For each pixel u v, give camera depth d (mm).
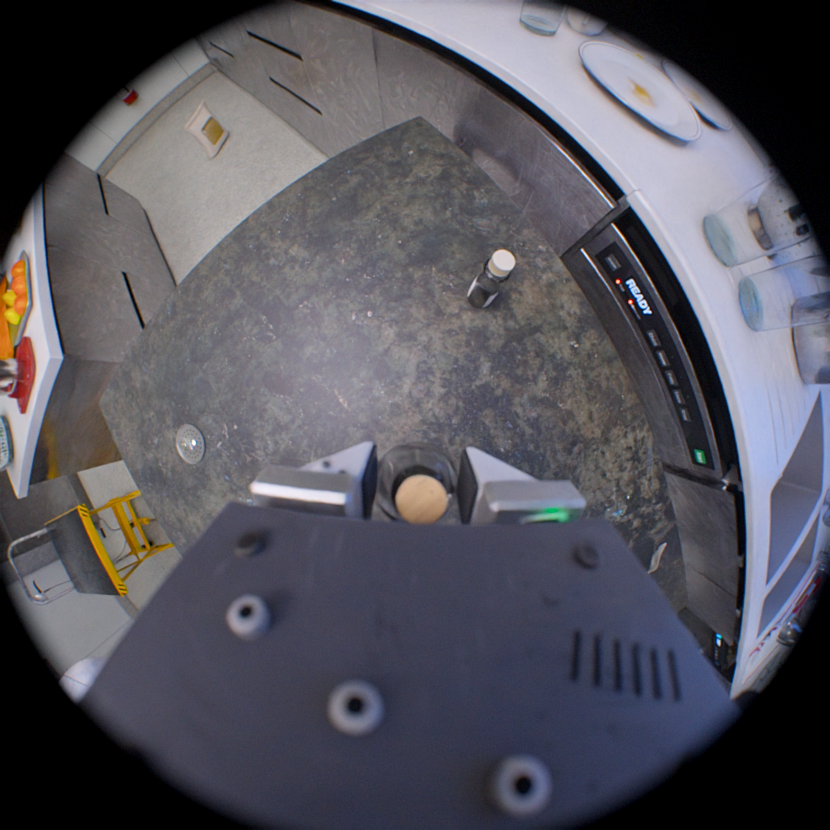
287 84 553
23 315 258
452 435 409
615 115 184
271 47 369
